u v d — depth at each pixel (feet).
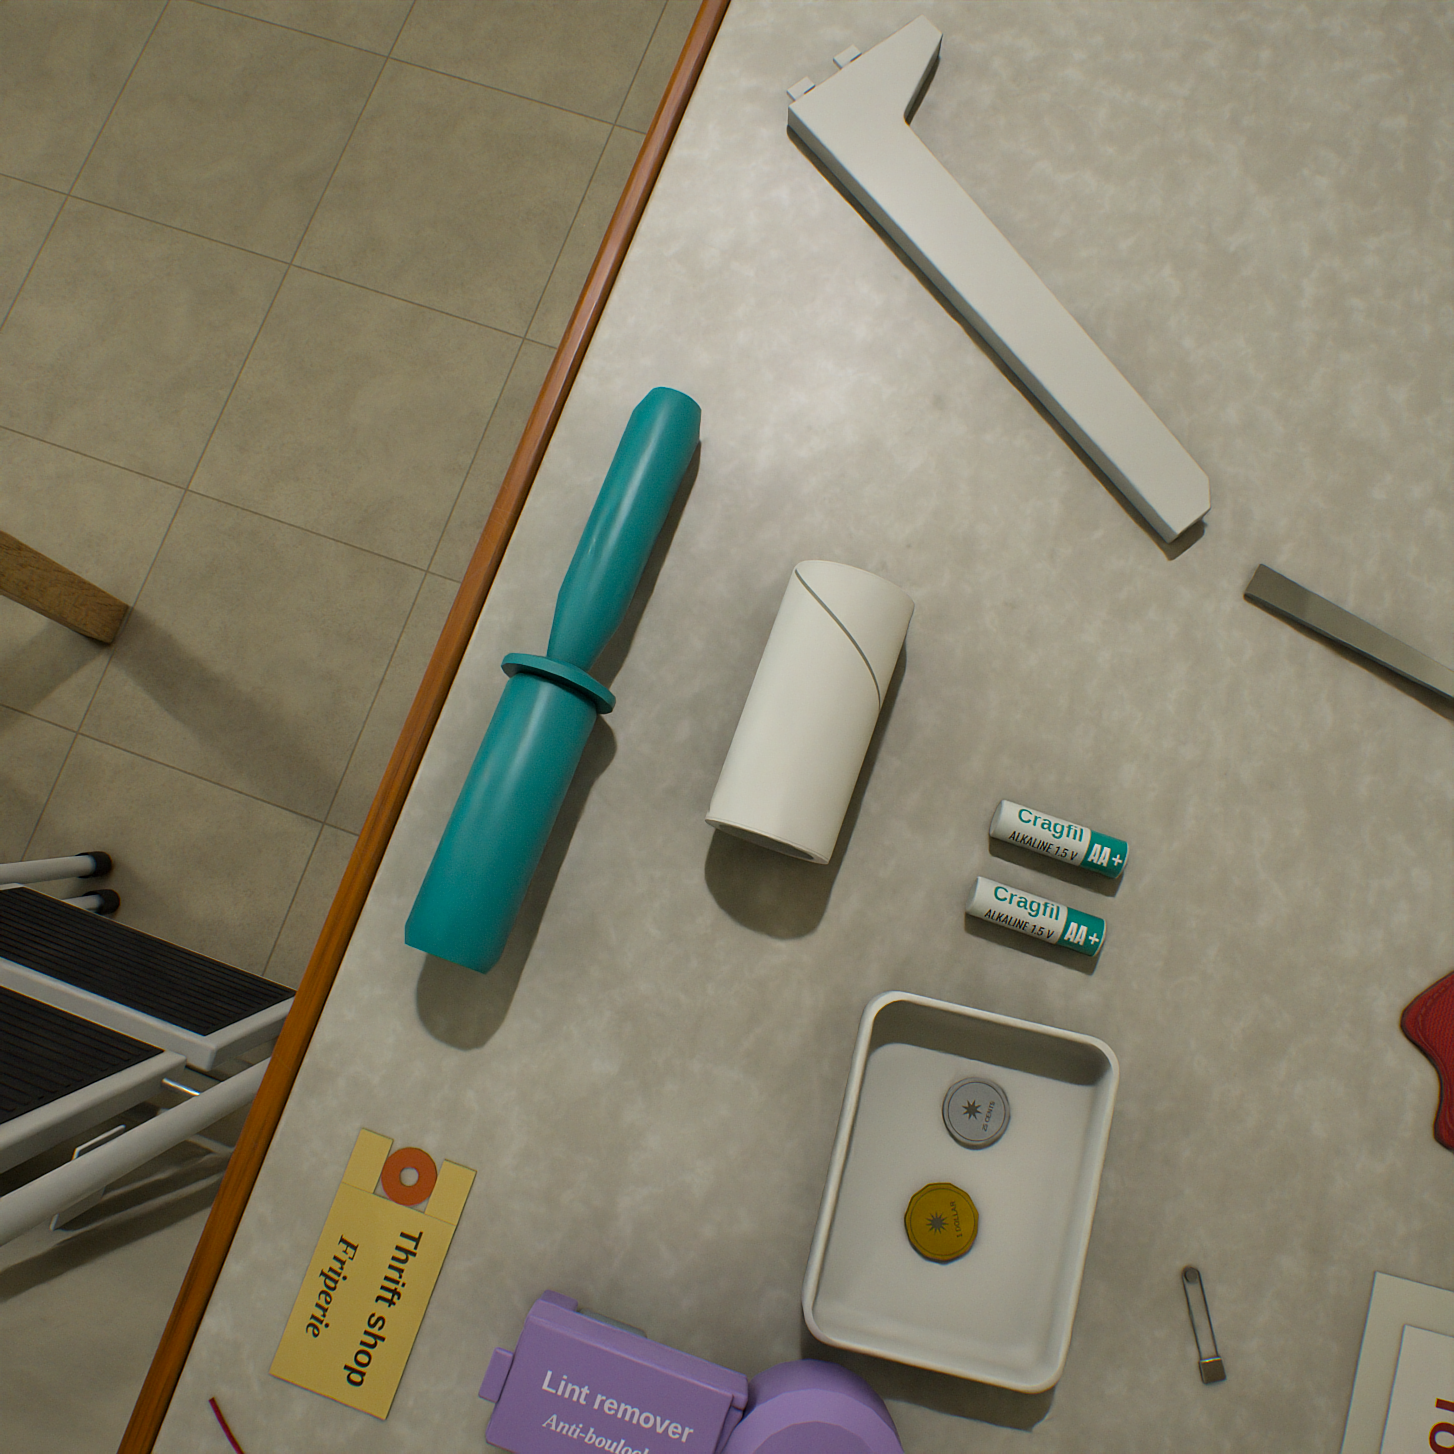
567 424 1.654
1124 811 1.557
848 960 1.524
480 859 1.404
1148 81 1.748
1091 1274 1.456
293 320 4.889
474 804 1.427
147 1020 3.058
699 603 1.608
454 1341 1.445
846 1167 1.467
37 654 4.642
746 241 1.703
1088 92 1.745
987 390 1.661
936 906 1.536
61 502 4.753
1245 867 1.543
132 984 3.229
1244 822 1.554
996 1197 1.463
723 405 1.658
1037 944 1.527
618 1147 1.485
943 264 1.652
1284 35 1.763
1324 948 1.525
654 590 1.612
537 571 1.617
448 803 1.562
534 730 1.443
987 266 1.651
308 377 4.844
